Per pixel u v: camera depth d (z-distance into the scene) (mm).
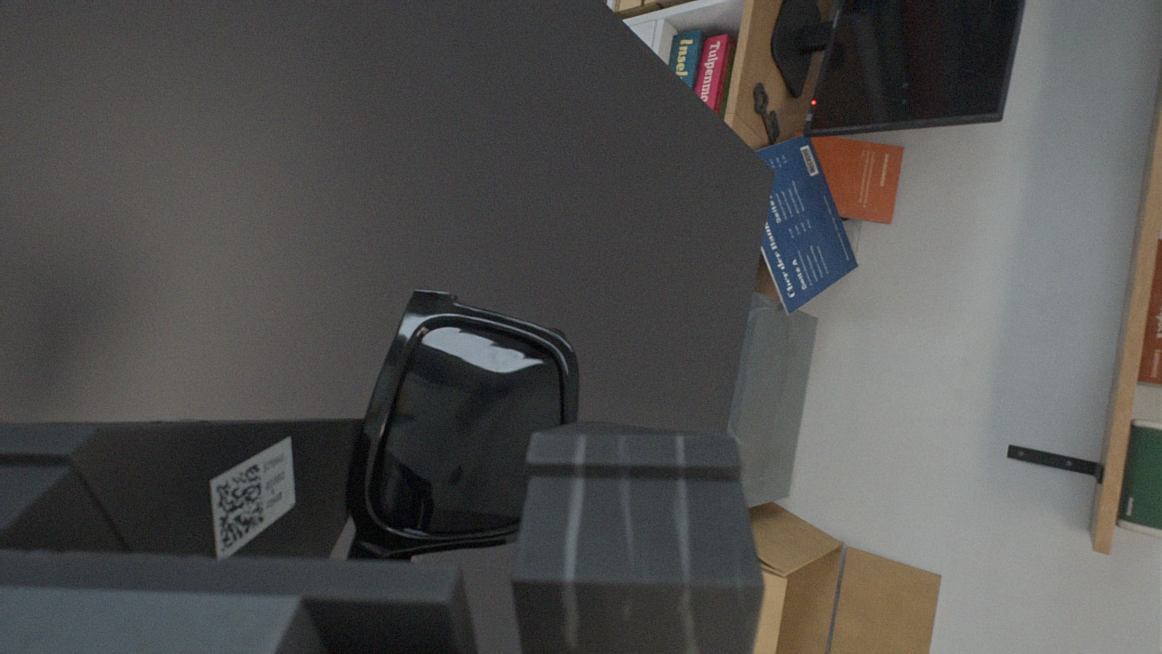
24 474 73
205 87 279
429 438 150
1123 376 881
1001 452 1130
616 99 510
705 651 62
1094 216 1090
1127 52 1091
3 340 237
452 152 389
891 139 1330
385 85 348
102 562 57
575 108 473
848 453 1300
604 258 524
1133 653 984
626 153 530
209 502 98
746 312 758
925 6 1101
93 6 246
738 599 57
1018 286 1148
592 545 61
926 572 1168
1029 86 1180
